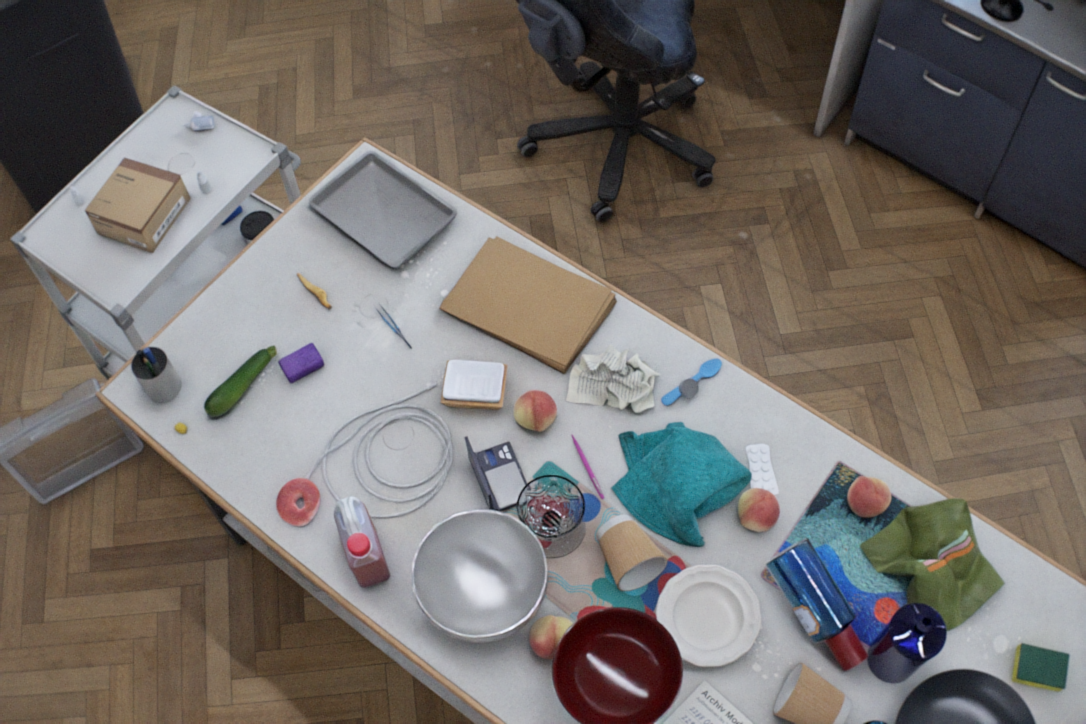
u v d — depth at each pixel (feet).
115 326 8.729
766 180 11.778
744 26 13.053
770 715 6.119
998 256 11.261
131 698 8.909
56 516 9.785
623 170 11.386
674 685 5.829
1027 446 10.103
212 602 9.376
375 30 13.059
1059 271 11.164
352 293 7.638
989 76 9.959
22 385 10.522
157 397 7.124
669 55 10.166
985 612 6.405
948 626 6.310
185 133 8.460
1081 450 10.070
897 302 10.958
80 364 10.646
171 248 7.866
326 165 11.936
